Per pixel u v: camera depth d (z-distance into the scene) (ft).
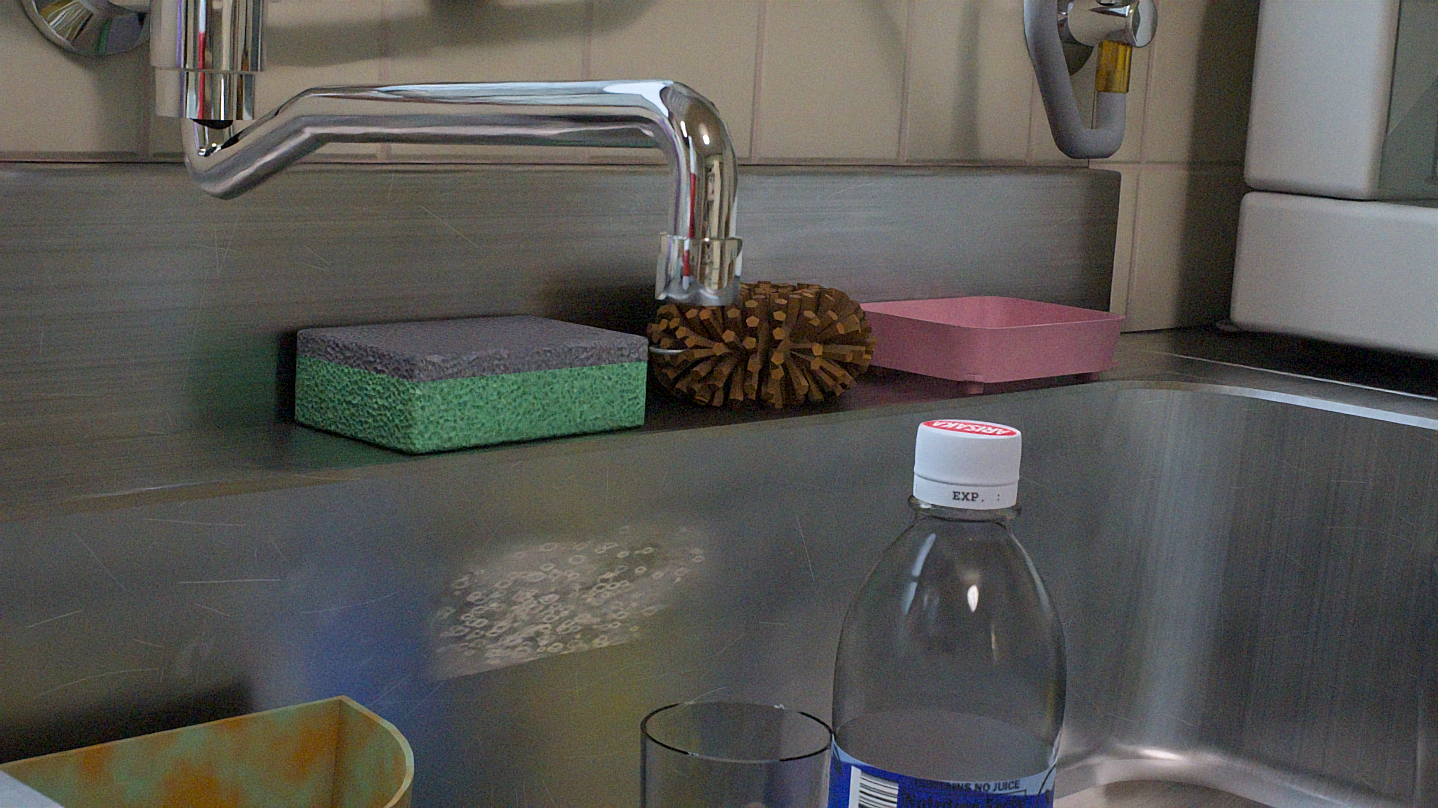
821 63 3.178
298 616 2.248
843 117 3.231
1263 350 3.727
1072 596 3.230
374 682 2.326
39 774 1.961
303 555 2.245
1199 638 3.313
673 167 1.686
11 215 2.239
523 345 2.468
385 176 2.567
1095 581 3.267
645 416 2.702
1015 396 3.089
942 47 3.367
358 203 2.545
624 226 2.851
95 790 2.003
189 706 2.165
